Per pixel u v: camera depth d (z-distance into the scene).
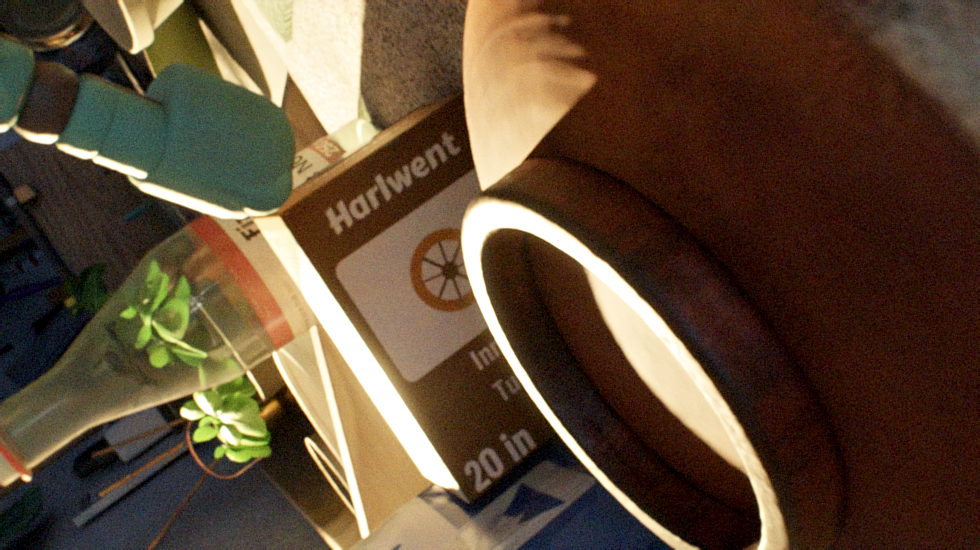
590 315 0.149
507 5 0.135
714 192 0.110
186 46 0.689
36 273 5.335
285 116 0.194
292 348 0.605
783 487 0.114
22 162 1.594
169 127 0.179
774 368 0.112
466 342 0.323
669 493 0.158
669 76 0.110
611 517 0.284
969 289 0.097
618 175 0.122
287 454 1.199
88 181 1.627
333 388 0.523
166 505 1.486
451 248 0.321
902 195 0.097
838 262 0.103
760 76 0.103
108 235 1.636
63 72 0.170
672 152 0.113
